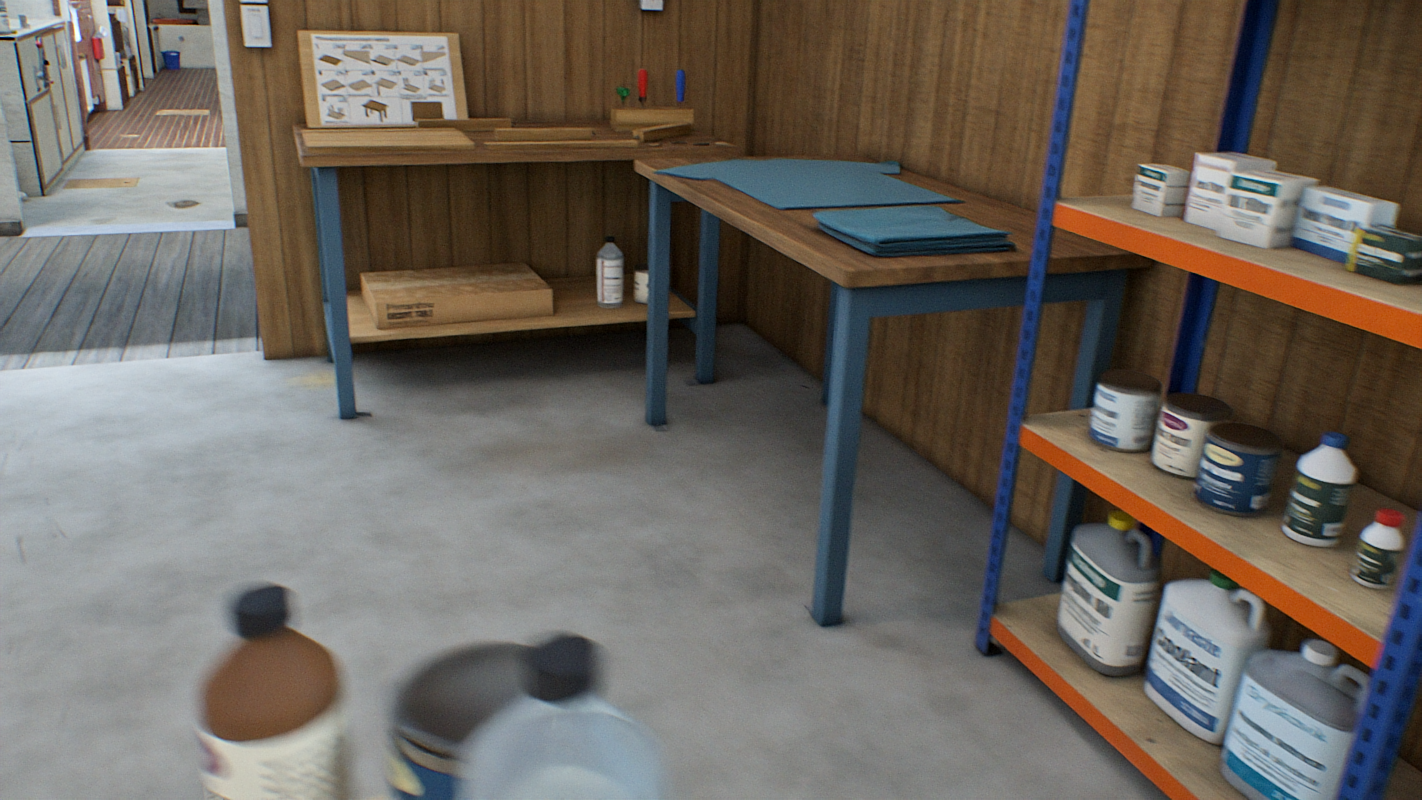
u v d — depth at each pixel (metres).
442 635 2.284
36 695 2.051
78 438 3.139
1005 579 2.585
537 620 2.350
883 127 3.261
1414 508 1.812
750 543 2.704
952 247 2.175
